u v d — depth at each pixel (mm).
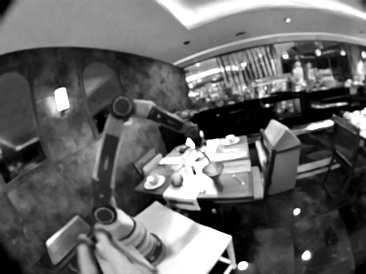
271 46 2809
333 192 682
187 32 1652
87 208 852
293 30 1599
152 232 535
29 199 349
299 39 2028
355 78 1341
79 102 998
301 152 1633
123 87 1604
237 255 695
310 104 2100
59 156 742
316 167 1169
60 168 727
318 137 1721
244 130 2961
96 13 605
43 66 562
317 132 1882
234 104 2809
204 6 1240
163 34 1529
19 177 316
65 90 840
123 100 337
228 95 3283
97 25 774
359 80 1292
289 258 434
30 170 436
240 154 976
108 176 320
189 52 2627
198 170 978
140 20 1023
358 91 1156
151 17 1036
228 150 1130
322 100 1911
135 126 1735
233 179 742
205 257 348
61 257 215
